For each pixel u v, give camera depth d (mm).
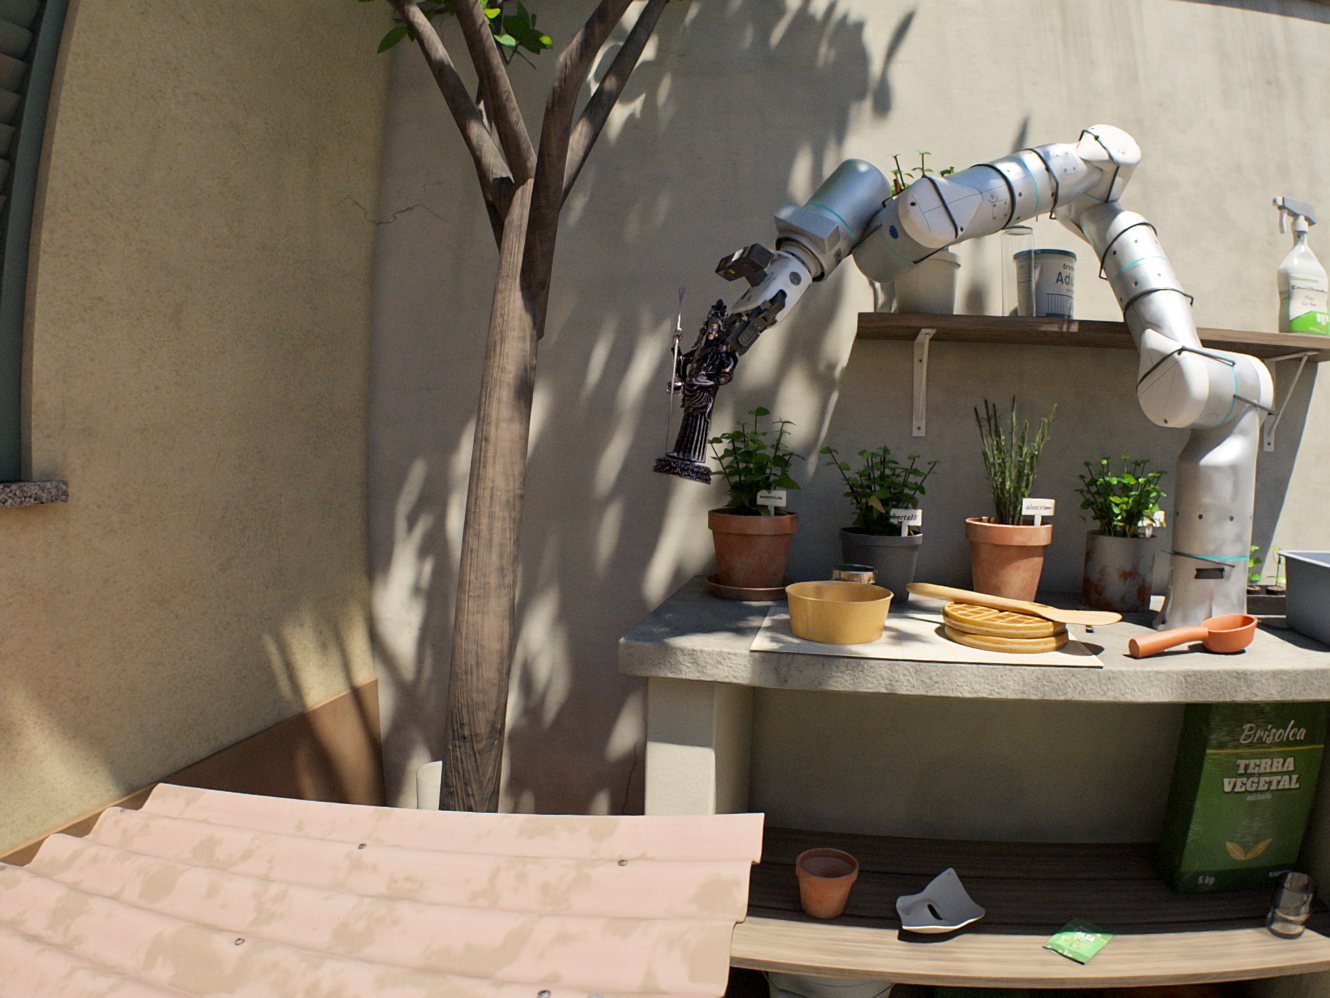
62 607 926
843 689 961
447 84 1144
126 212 998
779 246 1160
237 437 1288
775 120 1444
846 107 1409
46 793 872
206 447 1213
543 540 1606
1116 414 1321
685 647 1008
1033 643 939
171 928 577
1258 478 1254
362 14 1507
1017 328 1186
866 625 1004
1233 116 1216
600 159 1533
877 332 1326
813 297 1448
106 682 999
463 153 1607
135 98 975
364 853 742
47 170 851
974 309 1376
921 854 1359
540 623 1619
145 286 1054
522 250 1101
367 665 1707
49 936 569
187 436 1168
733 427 1499
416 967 554
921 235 1006
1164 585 1312
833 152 1421
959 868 1296
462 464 1642
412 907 624
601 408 1561
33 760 857
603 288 1547
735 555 1295
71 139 876
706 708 1046
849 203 1102
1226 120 1221
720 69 1463
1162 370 979
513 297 1095
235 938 567
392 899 644
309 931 614
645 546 1554
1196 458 992
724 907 617
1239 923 992
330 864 737
